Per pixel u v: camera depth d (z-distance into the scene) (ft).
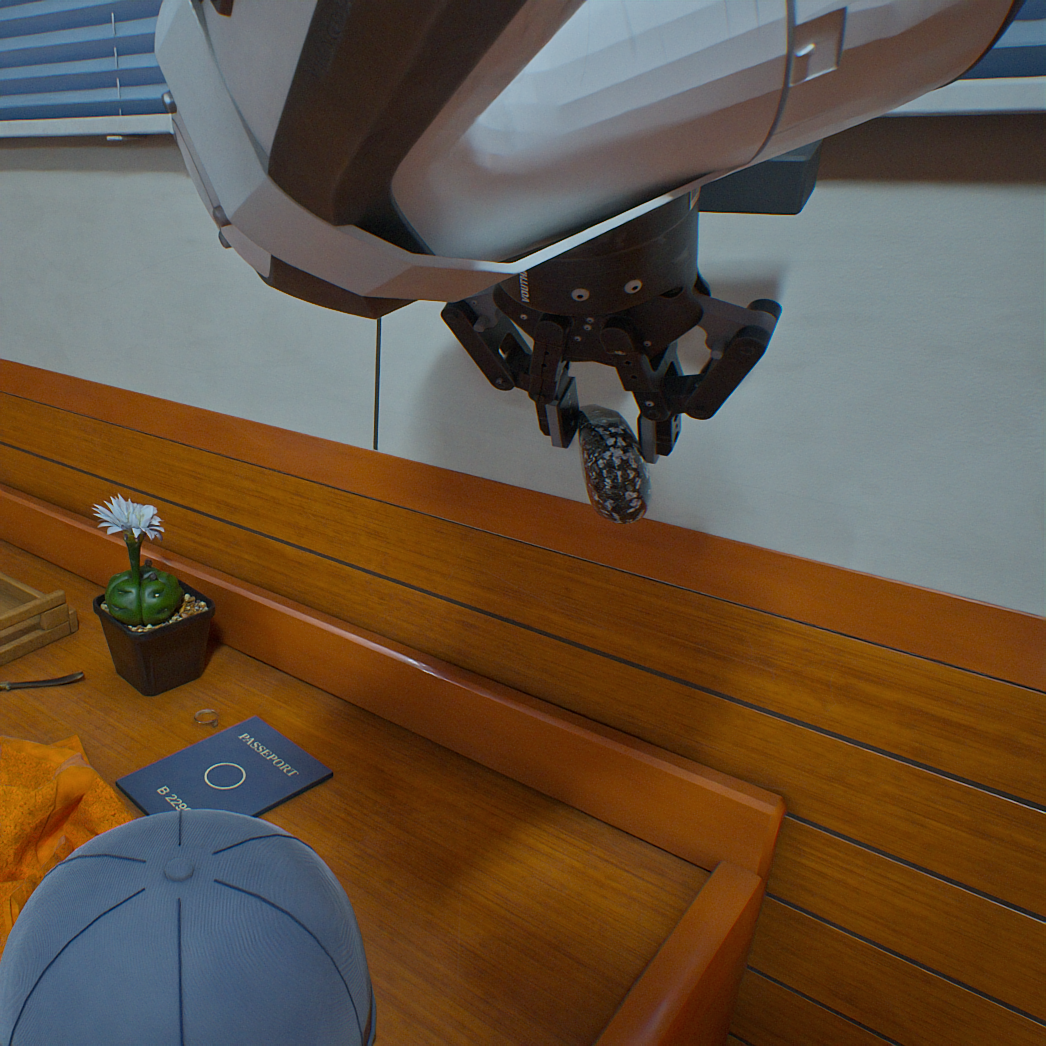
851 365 1.487
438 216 0.621
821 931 1.830
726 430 1.651
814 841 1.781
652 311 1.228
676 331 1.237
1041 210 1.274
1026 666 1.451
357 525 2.332
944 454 1.440
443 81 0.393
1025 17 1.192
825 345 1.503
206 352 2.509
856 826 1.717
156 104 2.245
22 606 2.708
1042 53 1.170
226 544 2.711
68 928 1.415
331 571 2.449
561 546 1.948
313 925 1.450
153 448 2.803
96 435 2.986
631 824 1.971
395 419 2.145
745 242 1.535
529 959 1.708
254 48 0.497
